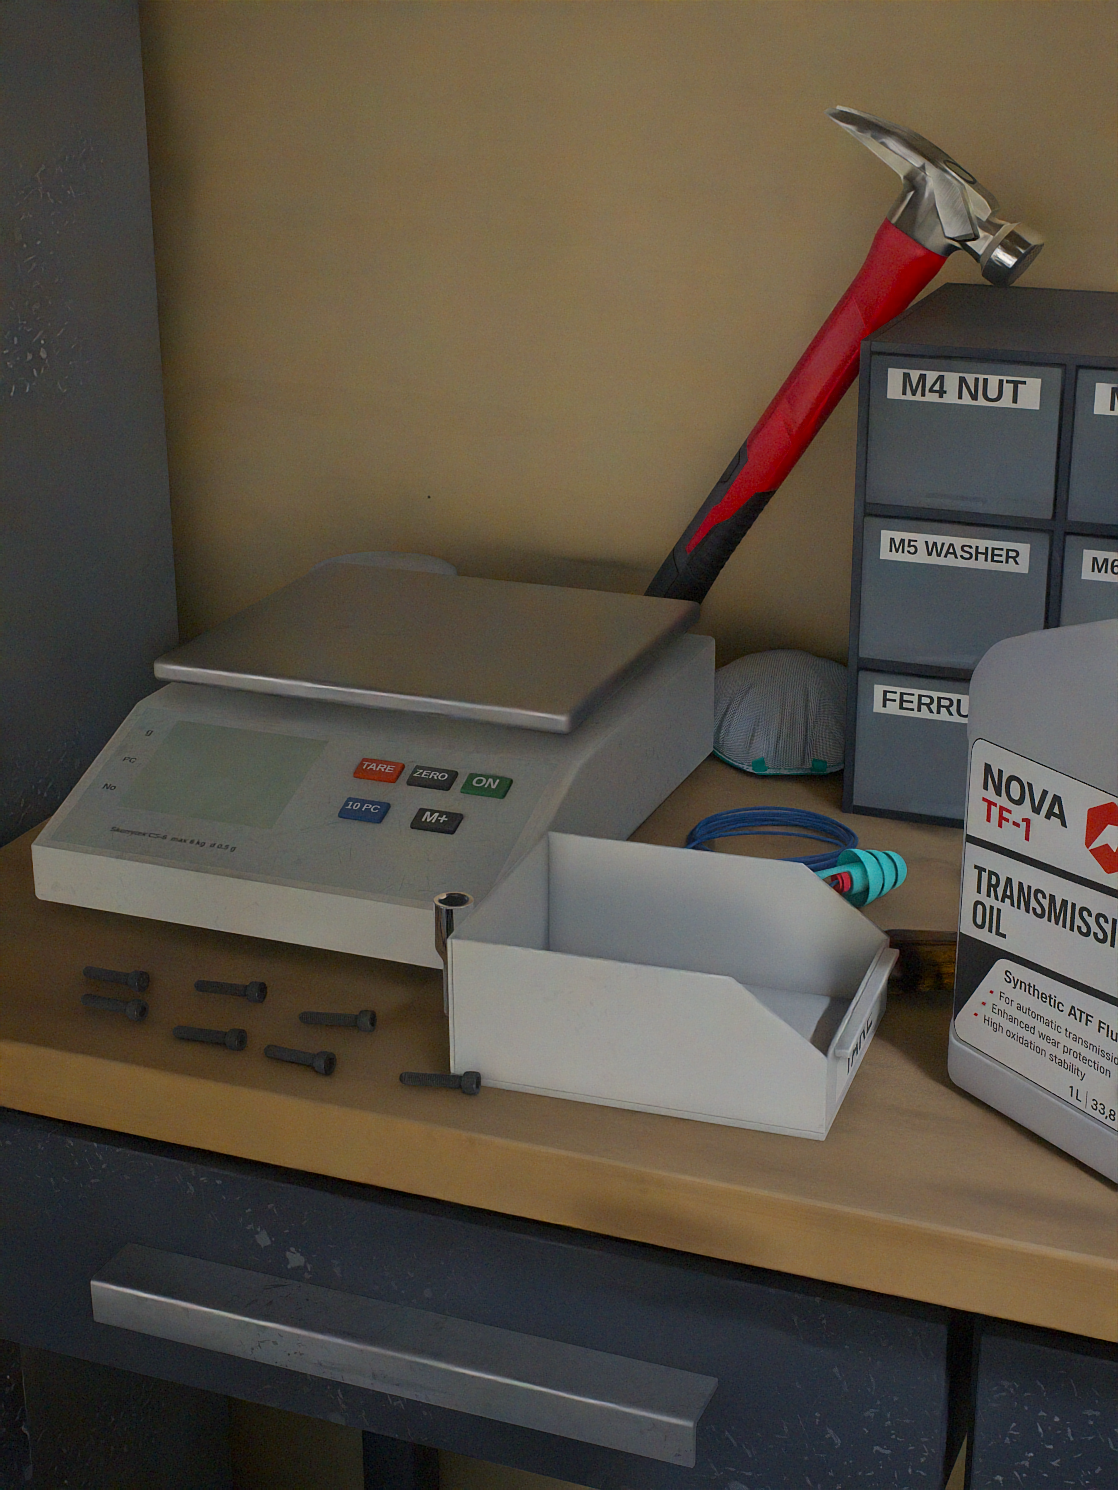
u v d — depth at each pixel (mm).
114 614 1548
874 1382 1015
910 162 1334
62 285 1446
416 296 1611
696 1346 1044
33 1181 1162
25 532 1442
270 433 1689
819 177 1481
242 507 1718
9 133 1376
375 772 1216
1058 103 1412
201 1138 1072
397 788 1208
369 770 1218
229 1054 1085
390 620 1353
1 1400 1265
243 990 1130
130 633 1570
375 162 1590
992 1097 1023
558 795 1188
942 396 1249
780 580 1579
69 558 1491
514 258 1575
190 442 1716
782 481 1449
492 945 1029
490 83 1541
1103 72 1397
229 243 1651
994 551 1266
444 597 1394
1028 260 1333
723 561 1481
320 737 1248
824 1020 1105
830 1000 1124
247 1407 2007
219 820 1208
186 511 1737
